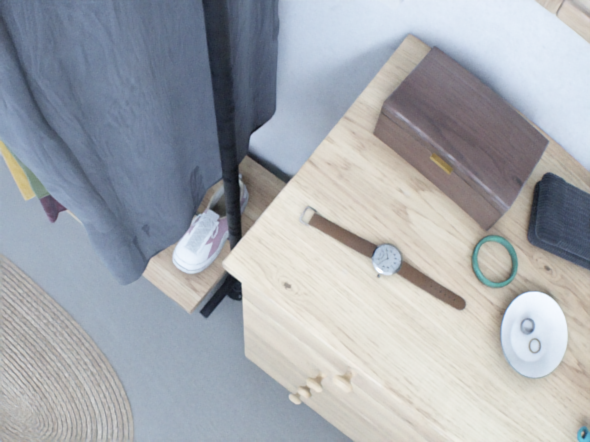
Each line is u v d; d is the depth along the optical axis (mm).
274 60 944
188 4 613
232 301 1614
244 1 696
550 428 582
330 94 1090
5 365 1606
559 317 606
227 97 702
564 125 670
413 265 669
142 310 1629
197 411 1526
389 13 781
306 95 1158
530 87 673
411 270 662
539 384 603
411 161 701
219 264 1470
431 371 627
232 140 810
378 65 907
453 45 734
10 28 417
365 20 835
